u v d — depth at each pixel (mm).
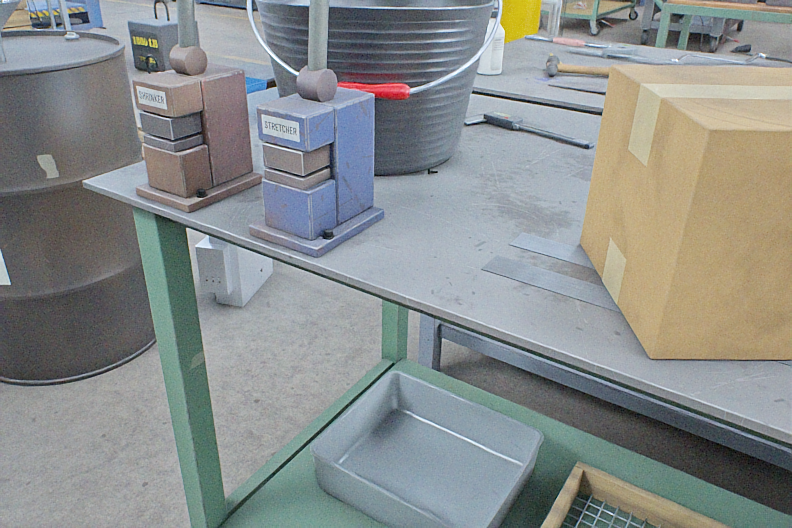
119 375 1897
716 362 550
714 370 540
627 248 600
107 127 1692
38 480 1546
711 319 530
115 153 1736
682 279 512
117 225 1794
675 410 1515
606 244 655
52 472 1568
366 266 684
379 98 842
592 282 665
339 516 1229
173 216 794
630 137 595
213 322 2149
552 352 564
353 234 744
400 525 1180
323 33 667
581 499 1268
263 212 800
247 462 1610
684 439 1714
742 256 503
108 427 1707
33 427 1701
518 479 1193
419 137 893
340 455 1346
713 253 502
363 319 2184
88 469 1579
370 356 2004
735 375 534
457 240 743
